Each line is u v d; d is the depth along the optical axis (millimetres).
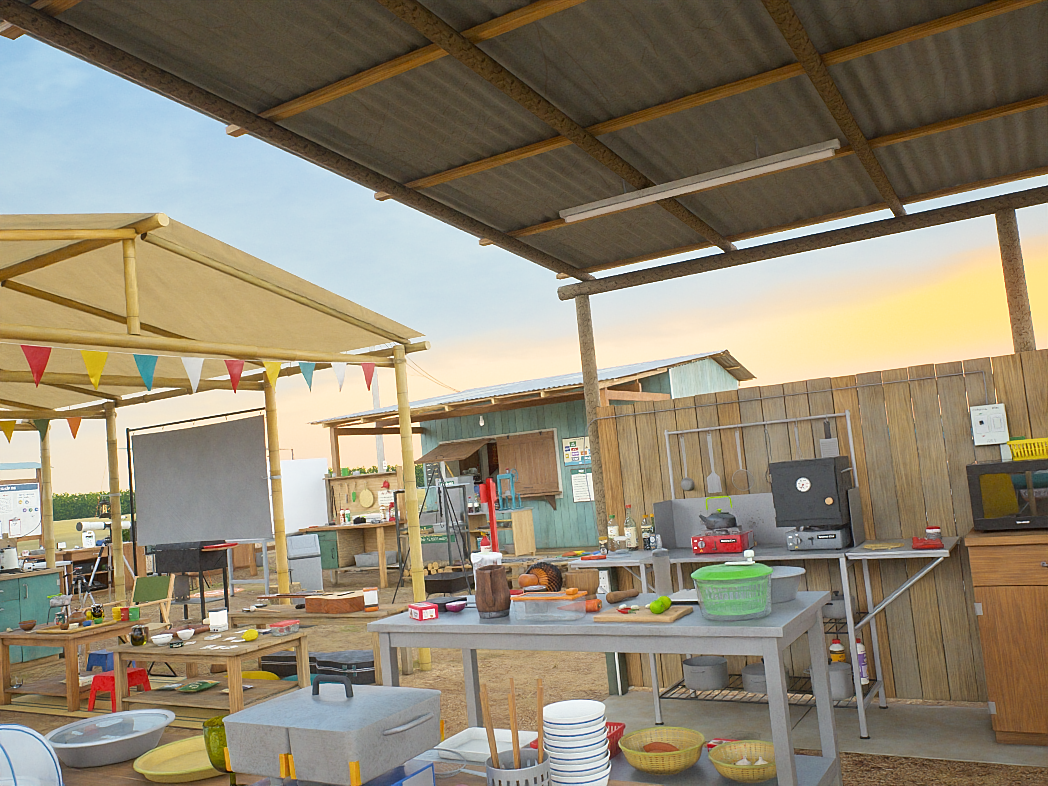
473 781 1787
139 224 4796
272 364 5565
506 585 3276
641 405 5315
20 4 2593
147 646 5856
